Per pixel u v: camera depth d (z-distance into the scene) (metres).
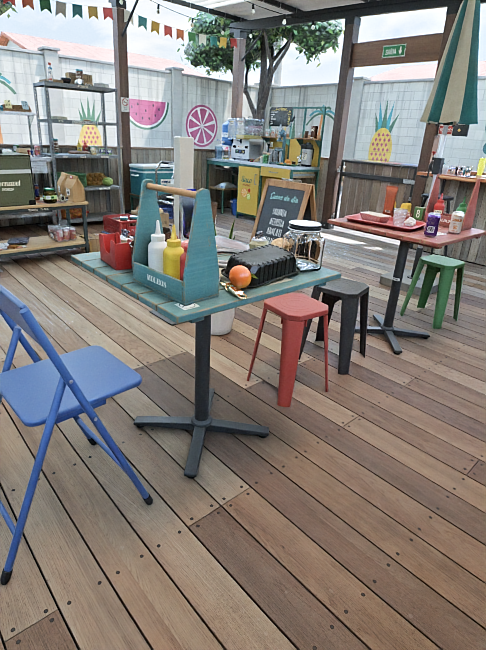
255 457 1.657
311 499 1.473
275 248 1.411
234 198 6.961
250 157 6.488
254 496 1.473
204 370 1.645
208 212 1.069
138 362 2.299
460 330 2.947
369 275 4.092
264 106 10.792
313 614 1.101
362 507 1.449
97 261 1.458
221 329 2.640
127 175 6.129
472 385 2.253
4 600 1.085
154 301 1.135
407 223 2.440
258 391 2.097
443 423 1.923
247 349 2.511
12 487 1.444
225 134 6.725
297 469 1.607
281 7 5.582
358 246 5.259
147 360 2.325
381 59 5.050
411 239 2.163
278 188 3.242
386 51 4.978
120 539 1.283
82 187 3.873
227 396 2.042
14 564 1.182
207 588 1.155
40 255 4.150
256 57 11.052
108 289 3.343
